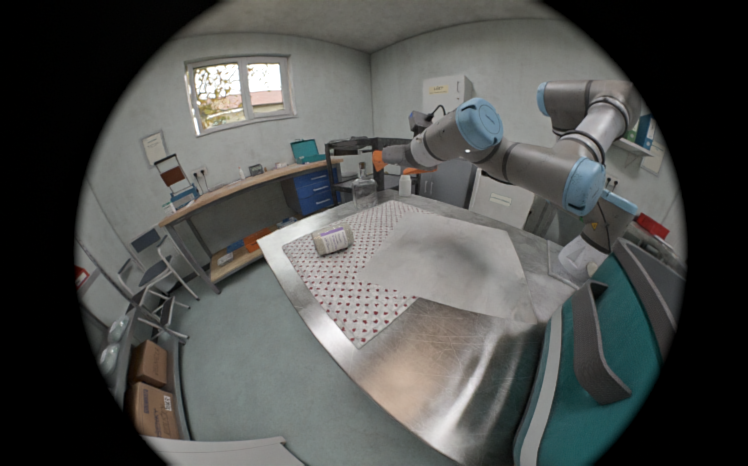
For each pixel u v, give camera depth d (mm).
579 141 81
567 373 74
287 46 864
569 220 1151
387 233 404
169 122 560
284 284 279
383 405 132
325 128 1844
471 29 665
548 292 228
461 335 194
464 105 125
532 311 203
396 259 322
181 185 936
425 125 244
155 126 468
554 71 510
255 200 1657
